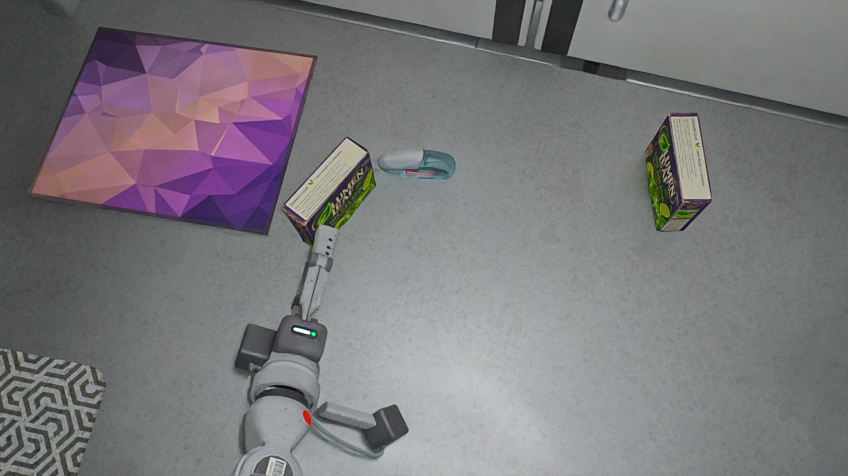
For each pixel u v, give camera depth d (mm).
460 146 628
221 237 599
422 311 571
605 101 643
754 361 551
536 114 639
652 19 574
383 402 545
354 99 648
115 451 534
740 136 627
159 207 607
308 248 594
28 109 651
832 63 564
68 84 660
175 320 572
